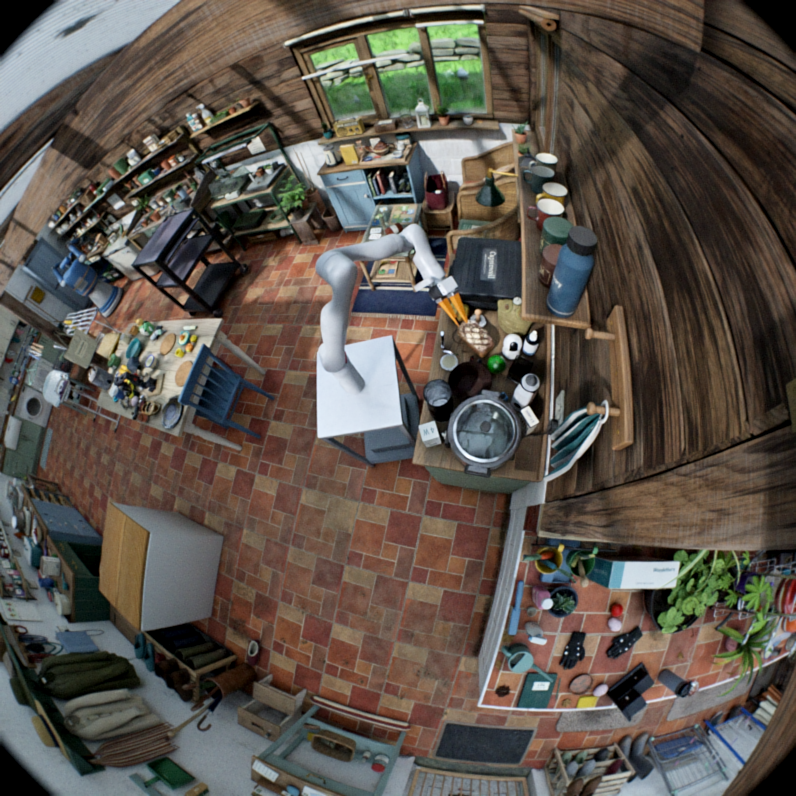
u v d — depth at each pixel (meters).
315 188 2.952
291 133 2.341
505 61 1.403
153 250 2.237
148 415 1.771
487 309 1.429
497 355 1.284
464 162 2.387
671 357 0.338
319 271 0.840
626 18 0.091
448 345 1.417
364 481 2.197
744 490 0.166
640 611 1.040
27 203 0.352
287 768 0.872
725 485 0.197
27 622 0.811
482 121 1.959
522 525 1.421
